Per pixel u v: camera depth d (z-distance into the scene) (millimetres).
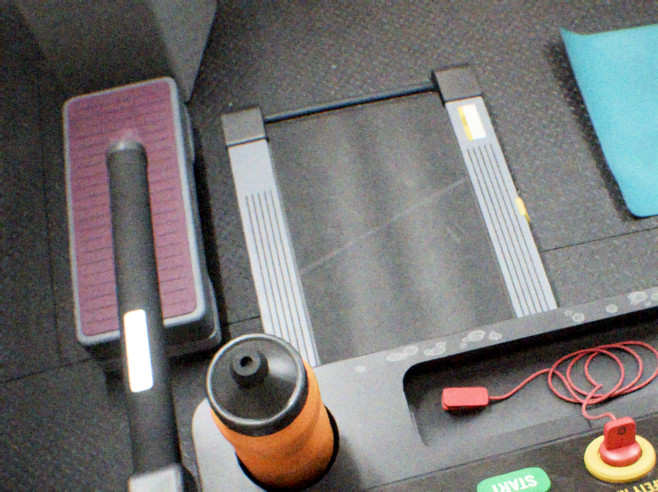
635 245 1961
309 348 1659
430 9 2159
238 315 1827
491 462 603
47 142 1942
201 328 1648
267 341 508
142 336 670
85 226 1652
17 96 1983
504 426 680
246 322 1823
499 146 1852
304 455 573
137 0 1640
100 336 1580
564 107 2080
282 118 1895
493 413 683
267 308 1680
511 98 2076
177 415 1743
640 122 2074
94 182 1688
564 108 2079
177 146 1733
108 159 771
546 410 687
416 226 1772
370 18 2134
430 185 1808
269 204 1759
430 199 1796
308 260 1727
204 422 630
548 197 1985
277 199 1765
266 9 2123
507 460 603
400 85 2065
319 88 2045
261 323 1825
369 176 1804
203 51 2043
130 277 698
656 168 2031
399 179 1807
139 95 1767
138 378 652
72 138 1721
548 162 2019
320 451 590
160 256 1640
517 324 676
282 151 1811
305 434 532
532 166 2012
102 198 1676
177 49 1850
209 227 1894
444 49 2115
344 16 2130
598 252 1946
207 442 625
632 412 659
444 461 635
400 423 642
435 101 1885
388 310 1703
